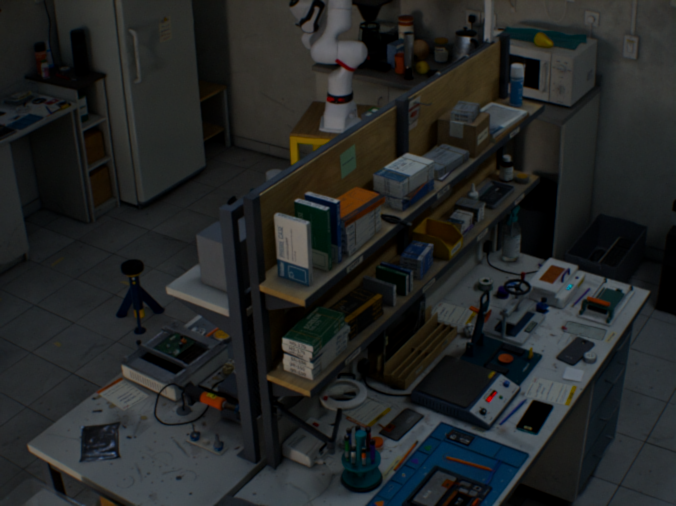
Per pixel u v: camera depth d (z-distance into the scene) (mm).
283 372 2759
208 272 2780
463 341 3438
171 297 5176
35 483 4000
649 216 5250
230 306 2687
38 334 4919
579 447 3598
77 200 5834
